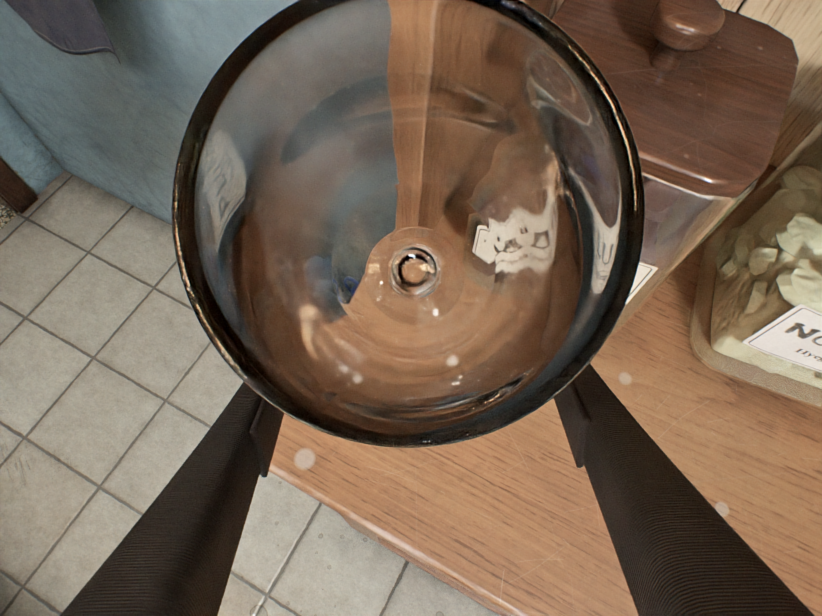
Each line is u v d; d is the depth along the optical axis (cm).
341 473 31.8
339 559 102.0
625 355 35.6
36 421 111.9
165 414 113.3
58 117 113.3
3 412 112.6
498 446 32.7
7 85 112.8
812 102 38.0
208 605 6.3
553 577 29.6
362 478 31.7
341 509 31.0
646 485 6.6
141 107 91.4
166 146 99.0
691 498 6.4
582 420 8.0
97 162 123.7
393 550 89.7
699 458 32.7
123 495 106.0
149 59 78.2
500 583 29.4
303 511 105.6
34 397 114.1
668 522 6.1
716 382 34.9
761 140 22.9
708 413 34.0
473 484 31.7
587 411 8.1
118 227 133.5
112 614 5.4
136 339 120.5
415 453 32.4
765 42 25.7
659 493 6.5
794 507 31.6
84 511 104.5
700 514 6.2
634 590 6.4
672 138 22.8
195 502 6.7
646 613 6.1
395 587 100.2
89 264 128.7
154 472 108.1
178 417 113.1
